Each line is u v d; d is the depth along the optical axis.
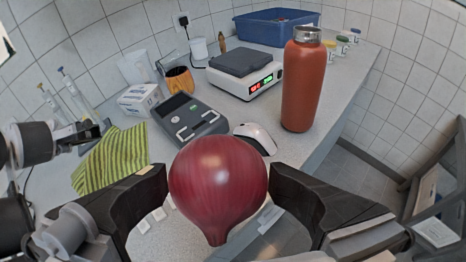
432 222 0.440
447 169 0.567
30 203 0.288
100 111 0.551
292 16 0.822
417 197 0.654
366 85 0.869
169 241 0.239
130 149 0.373
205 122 0.337
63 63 0.409
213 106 0.449
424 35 0.422
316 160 0.875
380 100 0.838
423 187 0.646
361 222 0.055
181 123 0.347
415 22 0.425
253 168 0.110
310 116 0.309
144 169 0.108
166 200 0.290
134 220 0.085
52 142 0.145
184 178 0.104
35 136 0.121
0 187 0.316
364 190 1.031
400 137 0.825
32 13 0.235
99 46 0.479
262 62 0.410
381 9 0.530
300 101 0.283
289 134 0.352
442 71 0.425
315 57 0.220
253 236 0.792
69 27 0.362
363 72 0.484
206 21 0.723
